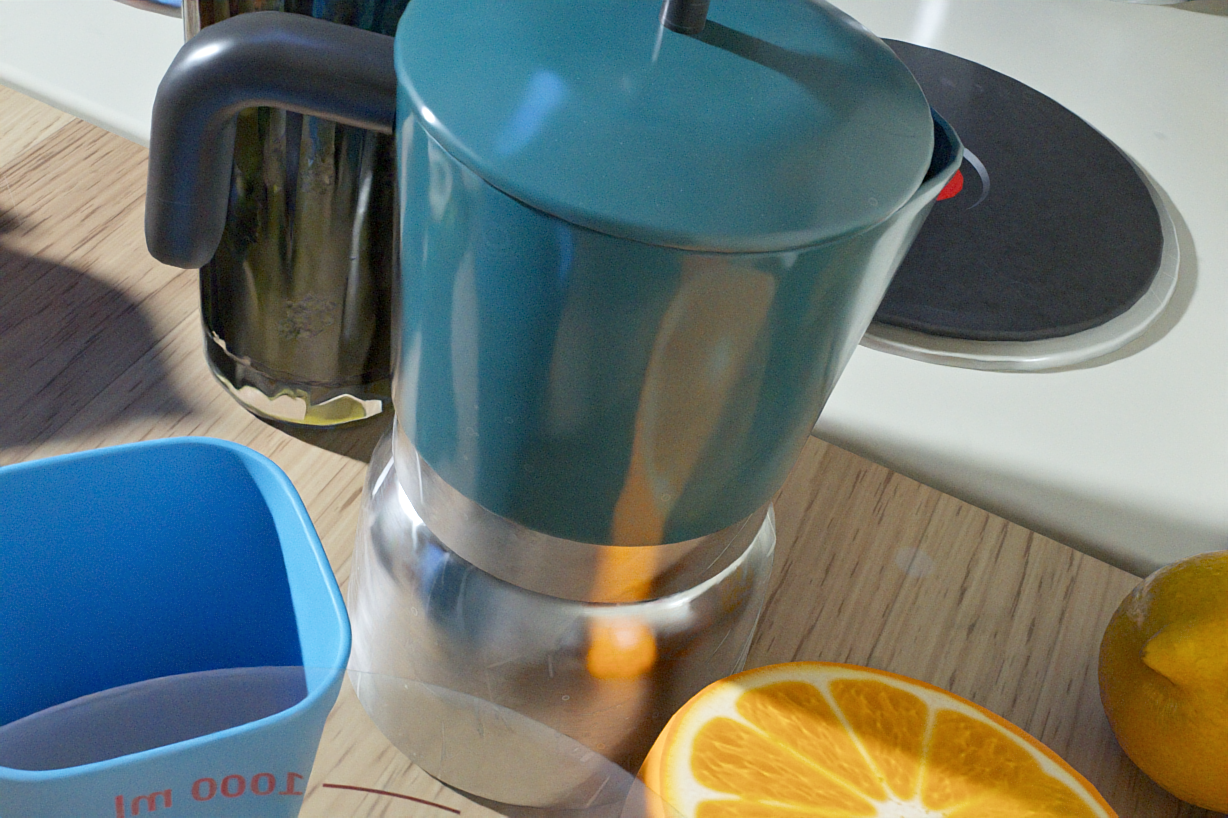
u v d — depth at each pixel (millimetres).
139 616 297
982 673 404
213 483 282
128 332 439
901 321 492
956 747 308
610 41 265
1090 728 397
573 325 260
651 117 252
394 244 292
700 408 274
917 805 289
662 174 247
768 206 250
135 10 555
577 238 248
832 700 311
